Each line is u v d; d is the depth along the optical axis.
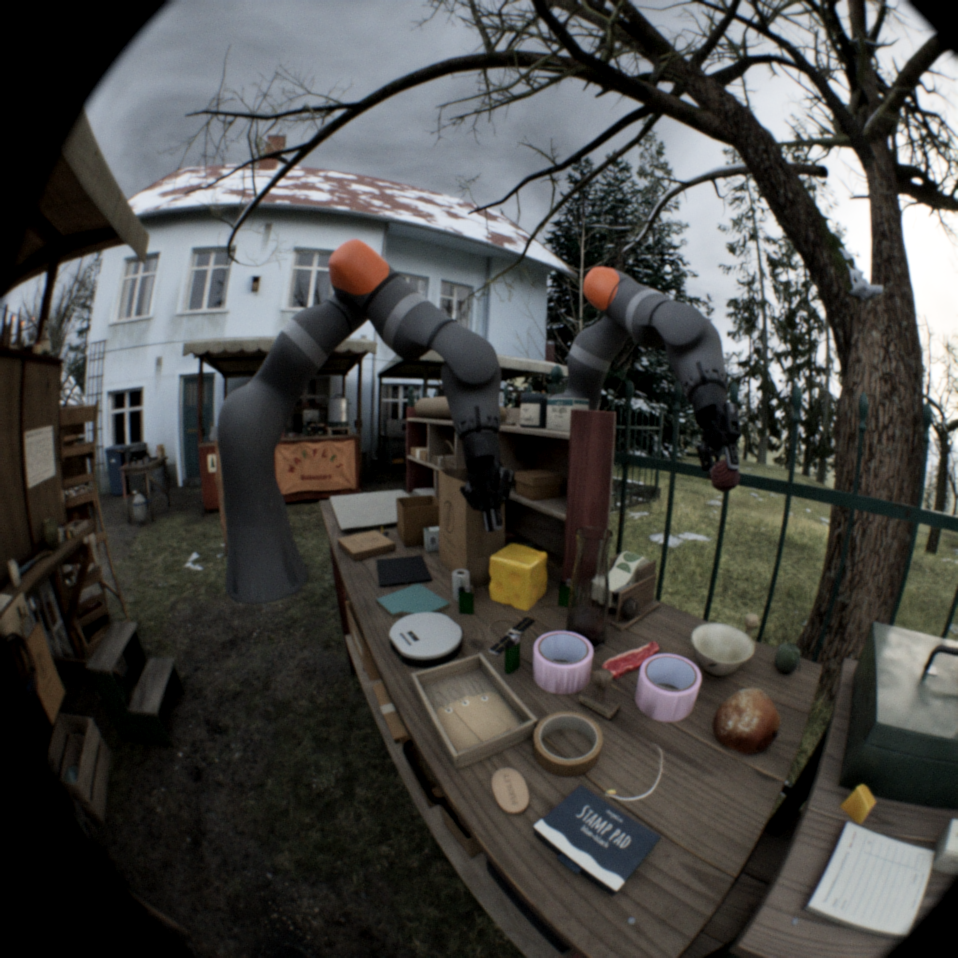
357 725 1.202
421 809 0.715
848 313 1.191
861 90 0.639
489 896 0.478
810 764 0.360
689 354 0.648
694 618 0.691
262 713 1.065
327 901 0.414
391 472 6.943
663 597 2.494
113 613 1.004
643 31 1.249
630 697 0.478
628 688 0.497
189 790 0.483
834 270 1.208
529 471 0.993
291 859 0.499
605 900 0.178
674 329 0.649
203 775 0.592
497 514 0.672
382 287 0.655
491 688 0.489
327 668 1.507
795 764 0.883
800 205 1.245
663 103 1.450
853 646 1.123
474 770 0.340
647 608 0.726
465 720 0.415
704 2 0.996
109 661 0.464
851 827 0.122
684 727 0.402
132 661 0.699
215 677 1.123
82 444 0.645
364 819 0.774
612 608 0.730
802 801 0.350
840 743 0.237
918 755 0.114
